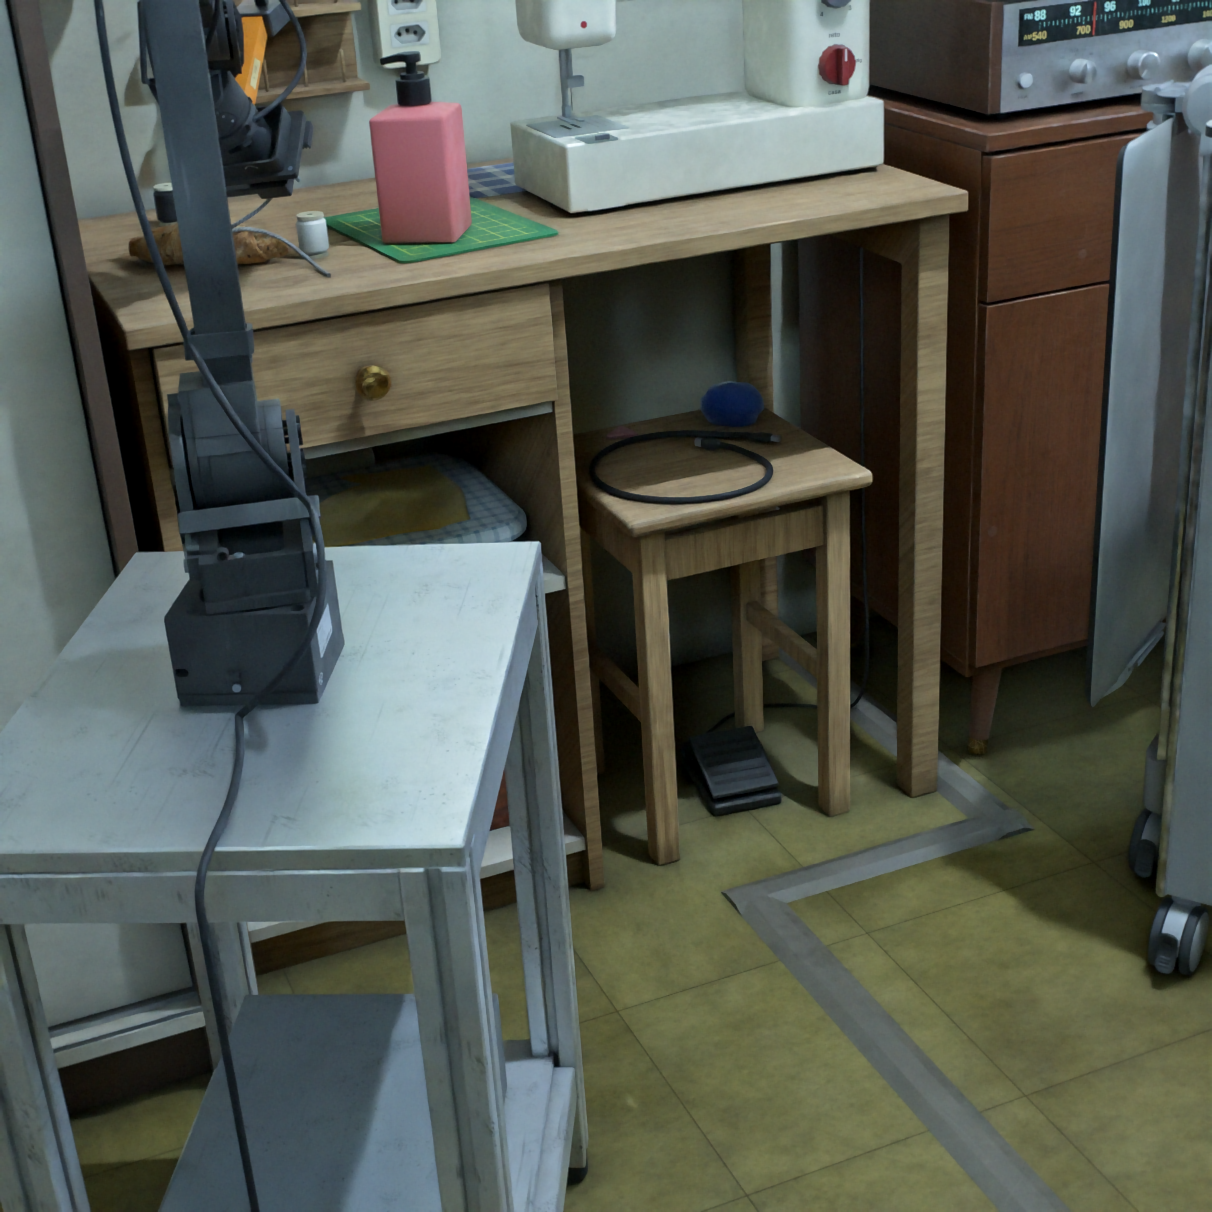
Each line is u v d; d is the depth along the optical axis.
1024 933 1.992
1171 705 1.802
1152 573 1.987
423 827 1.069
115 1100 1.825
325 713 1.205
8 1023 1.127
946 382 2.133
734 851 2.172
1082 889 2.061
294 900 1.076
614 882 2.128
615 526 2.057
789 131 1.978
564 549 1.932
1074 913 2.020
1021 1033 1.840
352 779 1.125
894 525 2.322
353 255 1.833
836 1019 1.875
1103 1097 1.748
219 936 1.587
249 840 1.067
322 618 1.234
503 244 1.832
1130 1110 1.729
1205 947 1.951
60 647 1.630
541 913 1.562
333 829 1.073
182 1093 1.831
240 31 1.582
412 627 1.318
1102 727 2.389
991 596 2.183
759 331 2.408
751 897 2.071
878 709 2.453
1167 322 1.856
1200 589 1.737
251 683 1.218
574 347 2.369
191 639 1.207
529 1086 1.584
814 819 2.226
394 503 2.024
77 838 1.081
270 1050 1.489
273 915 1.082
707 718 2.473
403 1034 1.498
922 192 1.937
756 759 2.283
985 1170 1.660
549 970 1.587
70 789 1.134
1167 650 1.947
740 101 2.052
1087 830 2.169
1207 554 1.720
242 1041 1.502
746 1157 1.702
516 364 1.809
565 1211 1.652
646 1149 1.719
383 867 1.059
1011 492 2.135
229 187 1.701
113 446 1.546
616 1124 1.753
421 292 1.735
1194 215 1.866
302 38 1.685
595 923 2.055
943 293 1.996
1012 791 2.258
